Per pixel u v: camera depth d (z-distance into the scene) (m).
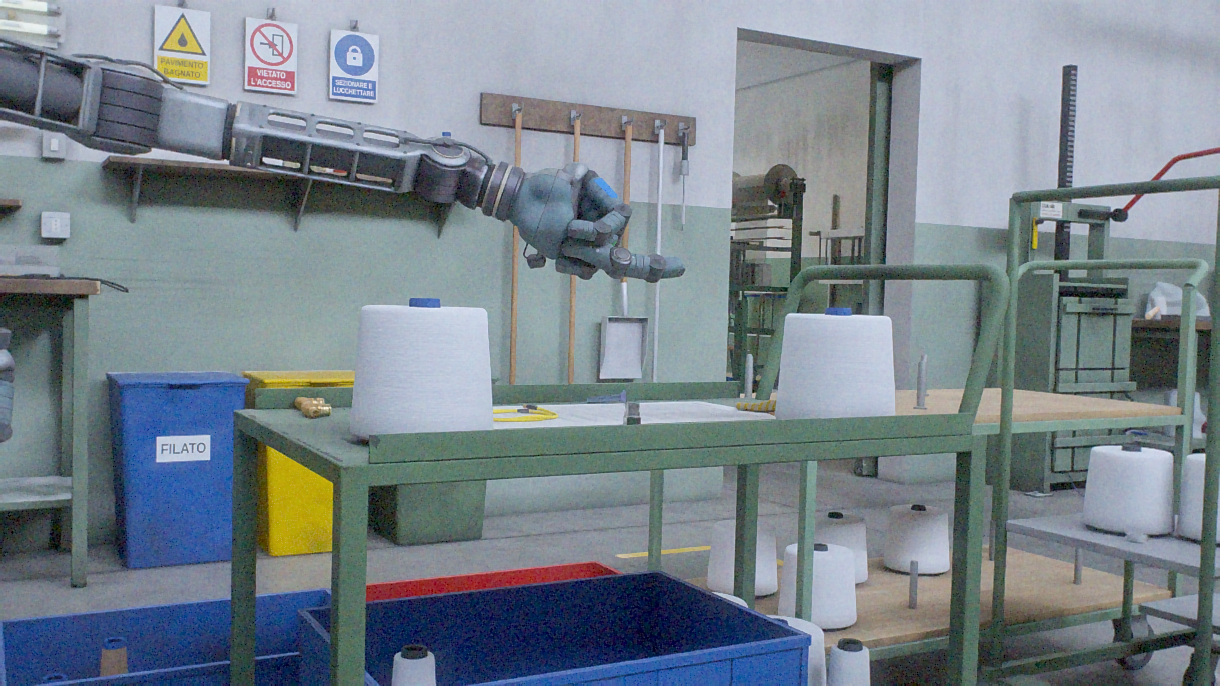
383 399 1.283
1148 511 2.193
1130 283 5.671
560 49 4.647
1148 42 6.402
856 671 1.690
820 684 1.772
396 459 1.190
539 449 1.269
